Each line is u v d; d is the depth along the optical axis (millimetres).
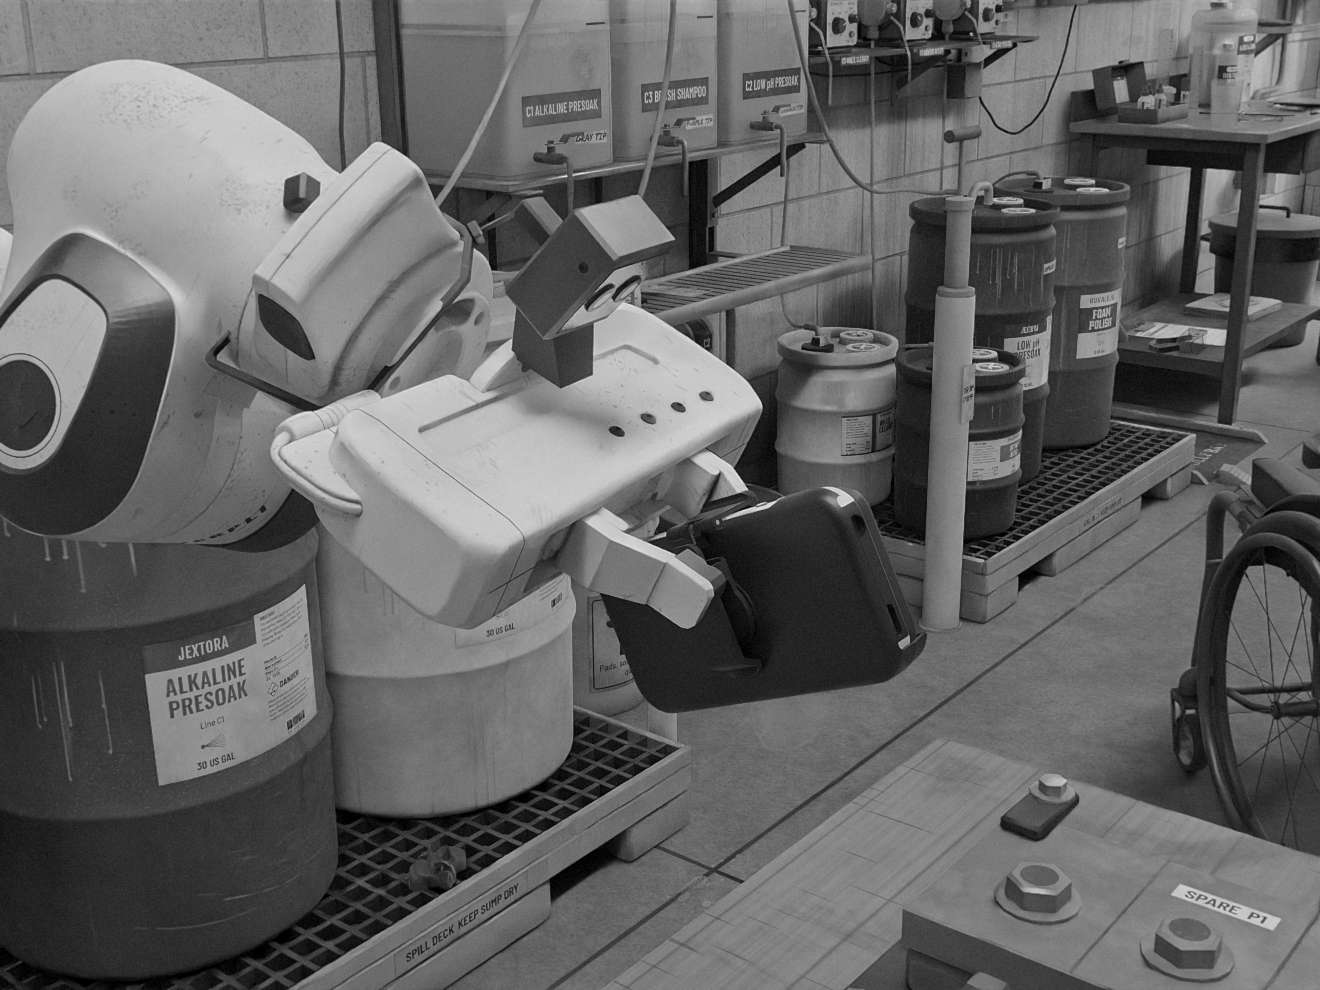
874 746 2883
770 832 2605
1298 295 5667
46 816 1907
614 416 560
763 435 3870
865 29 3781
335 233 498
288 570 1976
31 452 564
